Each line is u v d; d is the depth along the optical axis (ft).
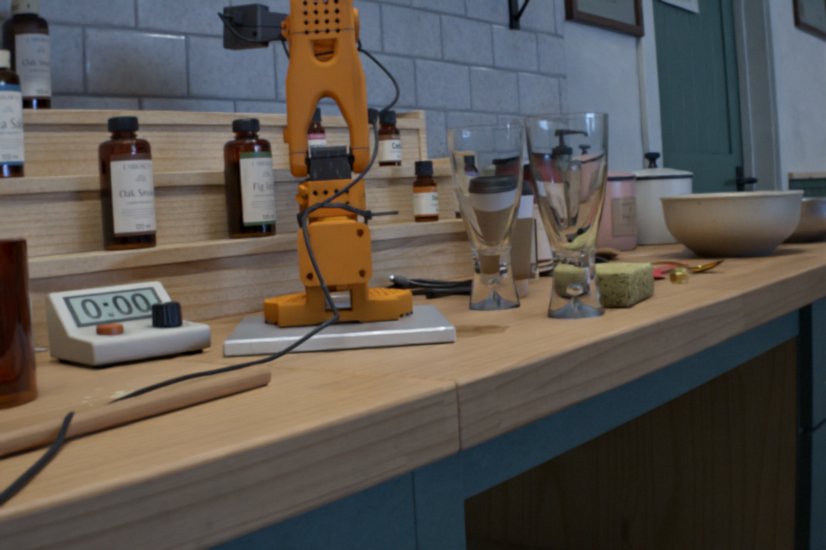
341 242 2.427
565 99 6.459
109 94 3.727
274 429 1.513
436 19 5.359
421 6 5.256
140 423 1.597
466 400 1.863
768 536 4.093
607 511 4.538
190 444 1.437
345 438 1.600
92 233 3.045
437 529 1.901
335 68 2.682
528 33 6.108
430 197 4.088
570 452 4.625
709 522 4.249
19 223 2.837
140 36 3.829
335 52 2.685
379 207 4.139
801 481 3.998
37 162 3.169
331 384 1.871
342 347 2.292
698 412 4.242
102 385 1.979
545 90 6.264
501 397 1.957
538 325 2.530
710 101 9.556
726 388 4.159
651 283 3.018
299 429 1.524
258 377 1.865
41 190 2.882
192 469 1.352
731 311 2.965
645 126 7.414
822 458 4.089
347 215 2.702
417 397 1.749
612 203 5.190
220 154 3.805
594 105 6.841
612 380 2.332
